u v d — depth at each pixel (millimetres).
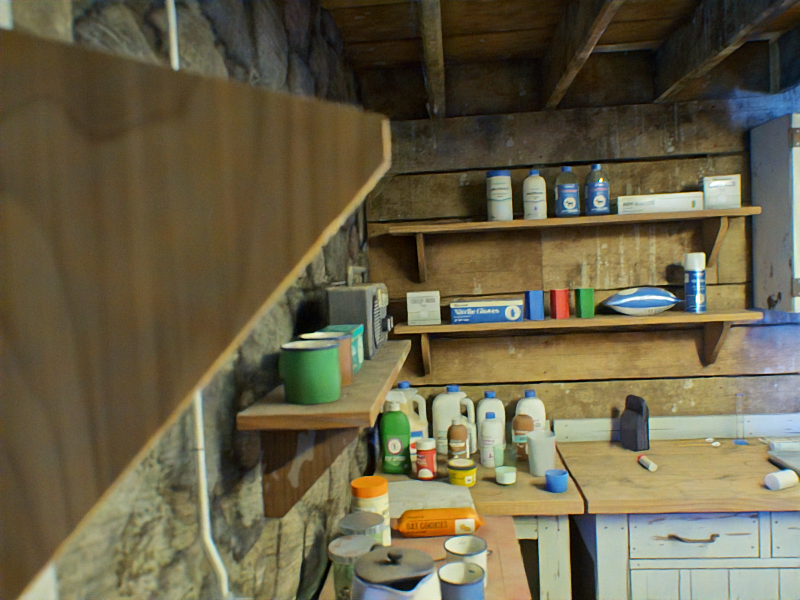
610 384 2370
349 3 1821
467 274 2388
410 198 2388
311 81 1534
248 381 1029
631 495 1810
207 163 350
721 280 2311
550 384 2387
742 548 1815
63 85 354
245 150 348
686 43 2016
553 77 2119
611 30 2133
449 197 2376
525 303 2261
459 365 2413
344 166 344
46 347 364
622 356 2360
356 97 2344
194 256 354
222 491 928
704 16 1858
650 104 2300
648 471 2004
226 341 355
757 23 1568
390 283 2415
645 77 2332
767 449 2165
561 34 1941
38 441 368
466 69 2382
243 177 349
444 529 1534
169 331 357
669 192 2310
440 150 2371
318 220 347
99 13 630
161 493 746
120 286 358
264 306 352
